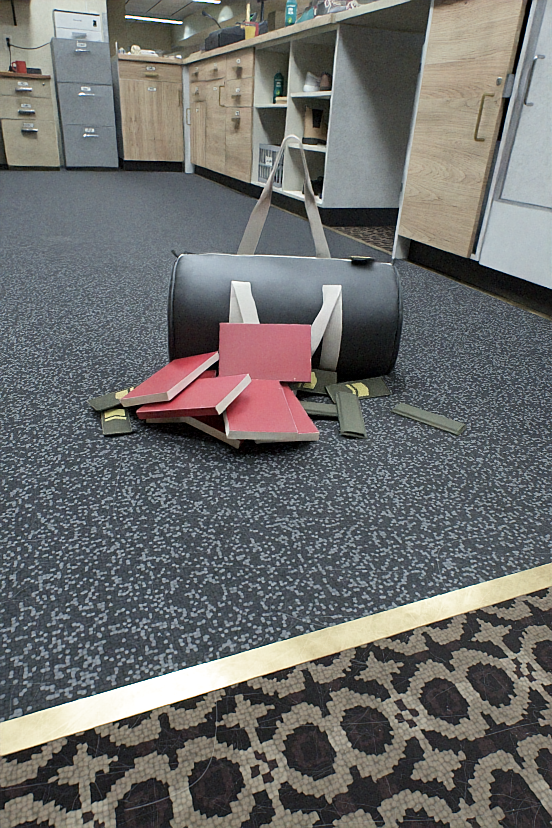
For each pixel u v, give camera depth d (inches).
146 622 23.88
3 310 59.33
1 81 176.13
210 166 184.24
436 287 77.29
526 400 45.83
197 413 35.23
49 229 100.30
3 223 103.19
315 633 23.76
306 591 25.92
